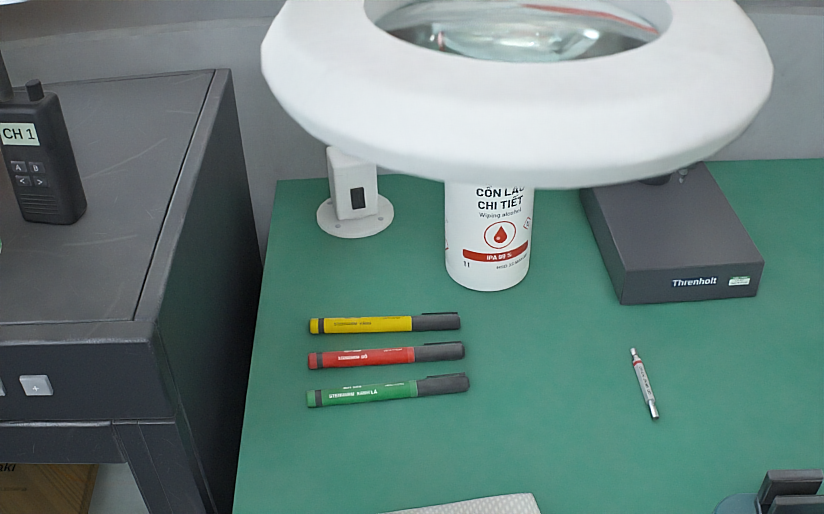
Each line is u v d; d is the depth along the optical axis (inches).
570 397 29.03
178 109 33.11
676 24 12.85
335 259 35.80
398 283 34.40
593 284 34.01
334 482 26.32
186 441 25.33
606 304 32.98
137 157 30.09
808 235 36.34
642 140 10.70
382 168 42.02
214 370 30.01
